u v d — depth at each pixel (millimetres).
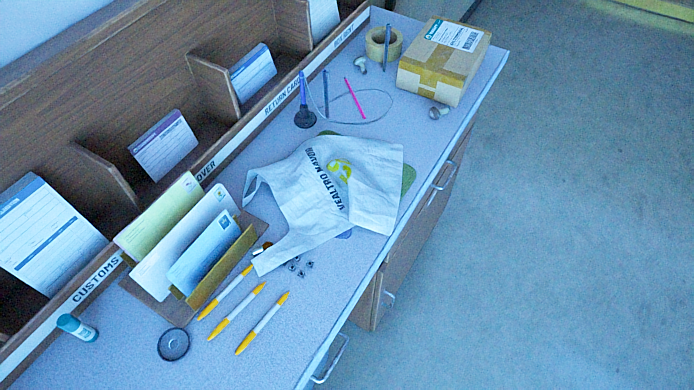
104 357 754
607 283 1847
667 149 2286
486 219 2039
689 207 2071
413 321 1757
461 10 2749
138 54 799
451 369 1647
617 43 2822
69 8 668
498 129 2378
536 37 2864
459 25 1171
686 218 2035
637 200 2097
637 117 2426
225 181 978
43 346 752
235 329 782
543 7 3069
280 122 1085
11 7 600
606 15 3008
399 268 1444
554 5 3083
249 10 1009
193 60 894
